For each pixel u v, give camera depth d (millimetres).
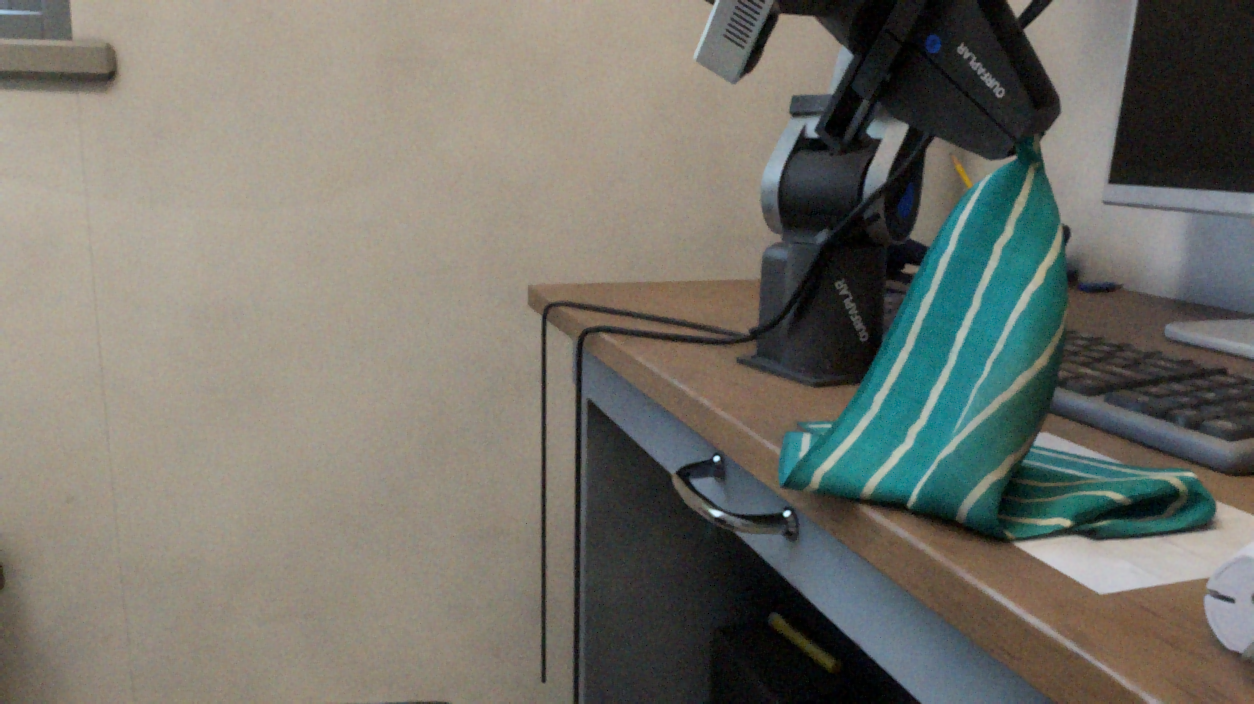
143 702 1238
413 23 1173
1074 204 1235
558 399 1325
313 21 1139
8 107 1063
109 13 1074
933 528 414
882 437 452
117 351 1146
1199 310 1011
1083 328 892
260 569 1249
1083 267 1225
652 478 1147
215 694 1264
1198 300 1065
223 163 1141
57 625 1187
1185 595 355
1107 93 1174
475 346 1276
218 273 1163
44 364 1125
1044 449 522
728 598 1212
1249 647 294
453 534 1319
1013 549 394
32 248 1098
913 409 454
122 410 1161
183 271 1151
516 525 1344
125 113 1099
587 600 1153
